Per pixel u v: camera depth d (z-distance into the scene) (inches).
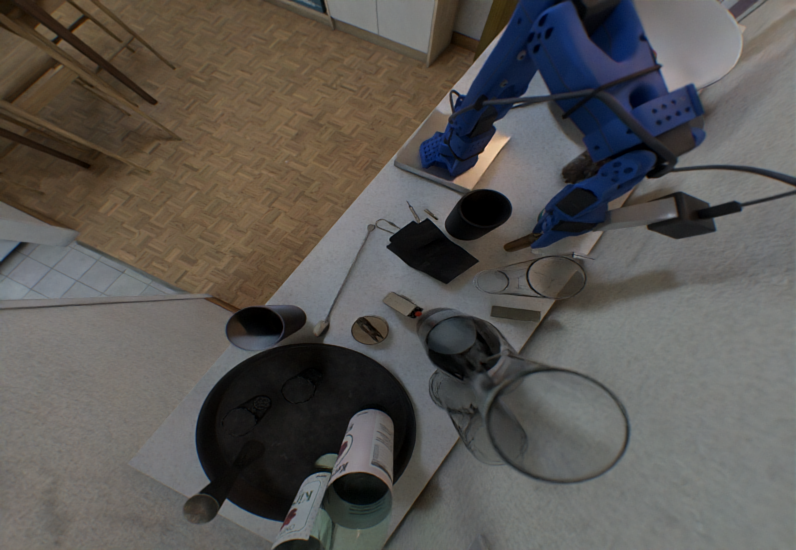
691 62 13.66
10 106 33.29
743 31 17.90
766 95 11.81
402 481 12.70
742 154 10.68
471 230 11.60
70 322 24.11
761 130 10.68
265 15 56.53
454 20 50.30
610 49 5.57
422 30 47.34
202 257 48.40
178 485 12.69
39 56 34.14
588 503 7.04
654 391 7.52
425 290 14.11
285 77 54.18
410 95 53.48
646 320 9.27
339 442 12.81
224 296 47.30
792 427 5.05
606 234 15.26
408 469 12.78
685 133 5.44
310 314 13.93
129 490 13.56
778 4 16.37
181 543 12.43
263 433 12.88
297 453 12.74
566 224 8.63
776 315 6.37
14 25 29.72
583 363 10.35
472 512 10.03
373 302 14.02
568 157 15.28
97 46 55.42
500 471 10.22
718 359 6.76
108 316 27.63
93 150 51.75
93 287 47.60
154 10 56.78
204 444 12.29
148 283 47.69
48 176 50.93
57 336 21.73
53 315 24.02
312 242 48.80
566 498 7.58
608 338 10.14
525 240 11.98
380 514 8.09
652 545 5.55
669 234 7.35
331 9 51.16
